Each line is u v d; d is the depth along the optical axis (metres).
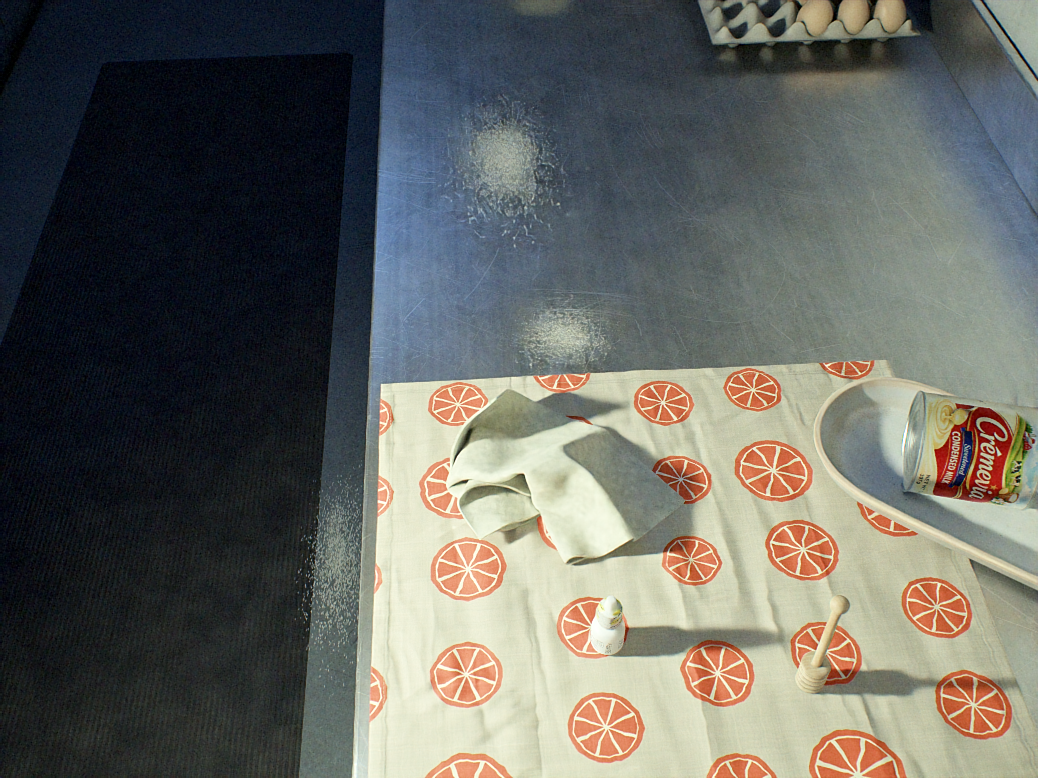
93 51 3.050
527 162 1.187
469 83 1.294
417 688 0.769
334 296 2.363
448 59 1.330
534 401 0.940
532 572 0.833
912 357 0.984
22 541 1.934
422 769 0.729
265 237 2.494
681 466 0.901
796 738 0.742
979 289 1.045
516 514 0.858
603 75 1.303
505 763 0.732
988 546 0.836
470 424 0.912
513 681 0.772
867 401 0.925
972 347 0.992
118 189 2.619
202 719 1.705
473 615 0.808
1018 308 1.026
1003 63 1.169
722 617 0.805
